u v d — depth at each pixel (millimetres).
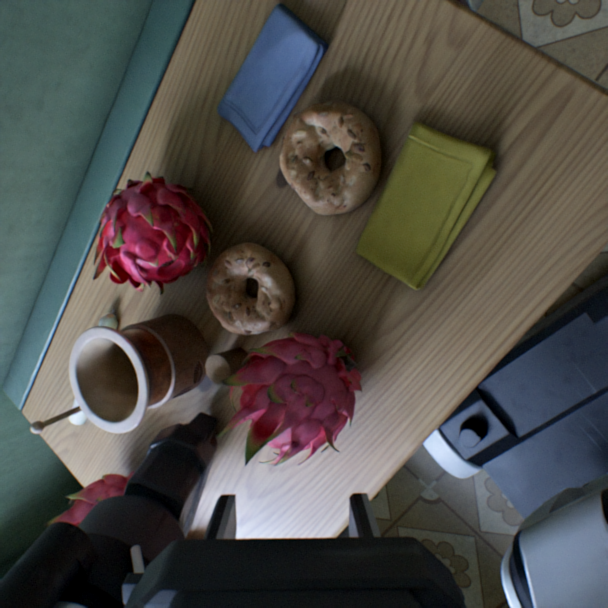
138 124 520
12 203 518
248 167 467
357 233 428
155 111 506
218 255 498
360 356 444
